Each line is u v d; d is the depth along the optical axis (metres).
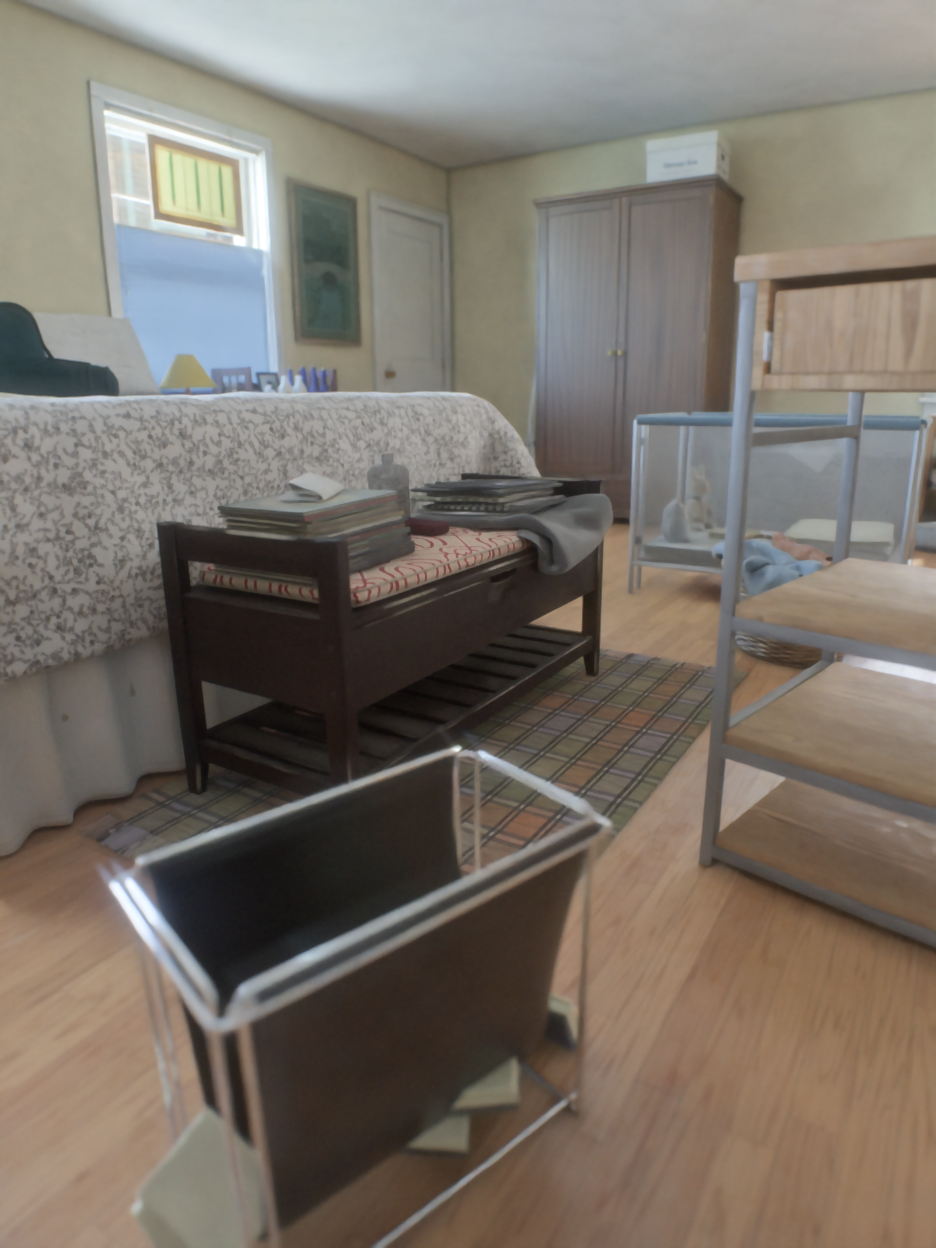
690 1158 0.822
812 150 4.430
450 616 1.572
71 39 3.252
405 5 3.225
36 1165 0.813
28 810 1.451
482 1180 0.803
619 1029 1.004
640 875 1.336
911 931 1.124
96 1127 0.862
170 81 3.688
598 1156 0.828
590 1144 0.843
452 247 5.802
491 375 5.889
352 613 1.338
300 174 4.484
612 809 1.539
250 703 1.884
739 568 1.217
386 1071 0.682
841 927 1.189
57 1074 0.934
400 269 5.388
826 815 1.391
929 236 0.934
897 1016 1.008
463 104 4.388
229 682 1.471
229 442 1.685
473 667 1.995
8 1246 0.726
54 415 1.380
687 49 3.661
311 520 1.364
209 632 1.468
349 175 4.824
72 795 1.524
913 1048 0.955
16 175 3.161
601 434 4.911
